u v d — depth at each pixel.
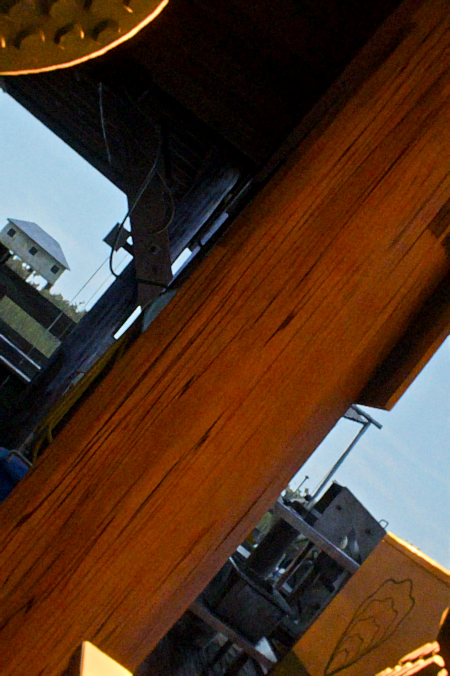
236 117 5.117
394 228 1.160
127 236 6.092
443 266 1.230
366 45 2.322
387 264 1.164
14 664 1.102
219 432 1.133
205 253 4.235
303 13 3.369
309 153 1.221
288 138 3.480
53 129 10.207
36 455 4.163
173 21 4.234
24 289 9.832
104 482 1.144
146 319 4.045
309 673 0.367
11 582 1.133
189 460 1.127
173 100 5.418
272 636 8.737
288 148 3.591
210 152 6.439
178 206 6.224
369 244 1.154
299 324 1.145
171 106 5.416
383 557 0.388
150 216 6.103
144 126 6.105
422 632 0.319
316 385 1.167
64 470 1.155
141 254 6.093
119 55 5.064
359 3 2.982
